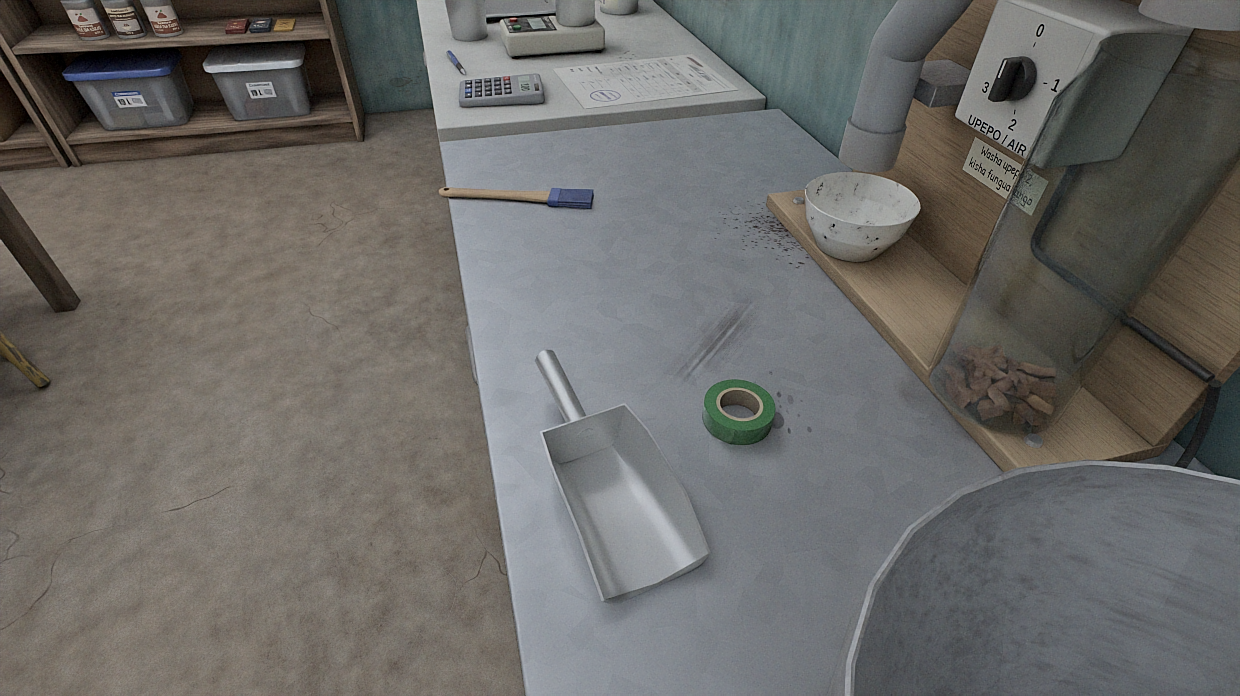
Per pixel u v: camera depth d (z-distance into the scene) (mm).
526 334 663
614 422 532
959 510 144
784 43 1078
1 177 2683
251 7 2832
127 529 1465
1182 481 145
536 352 642
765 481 528
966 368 578
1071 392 584
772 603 450
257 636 1288
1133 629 158
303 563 1406
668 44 1379
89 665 1246
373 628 1301
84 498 1526
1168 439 534
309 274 2207
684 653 424
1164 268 504
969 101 563
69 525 1472
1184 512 150
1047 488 149
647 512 501
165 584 1368
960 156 681
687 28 1466
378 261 2271
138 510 1502
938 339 637
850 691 108
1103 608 159
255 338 1957
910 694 146
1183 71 470
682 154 982
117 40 2555
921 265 733
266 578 1379
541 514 502
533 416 578
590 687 408
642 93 1165
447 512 1505
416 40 3090
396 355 1907
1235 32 437
